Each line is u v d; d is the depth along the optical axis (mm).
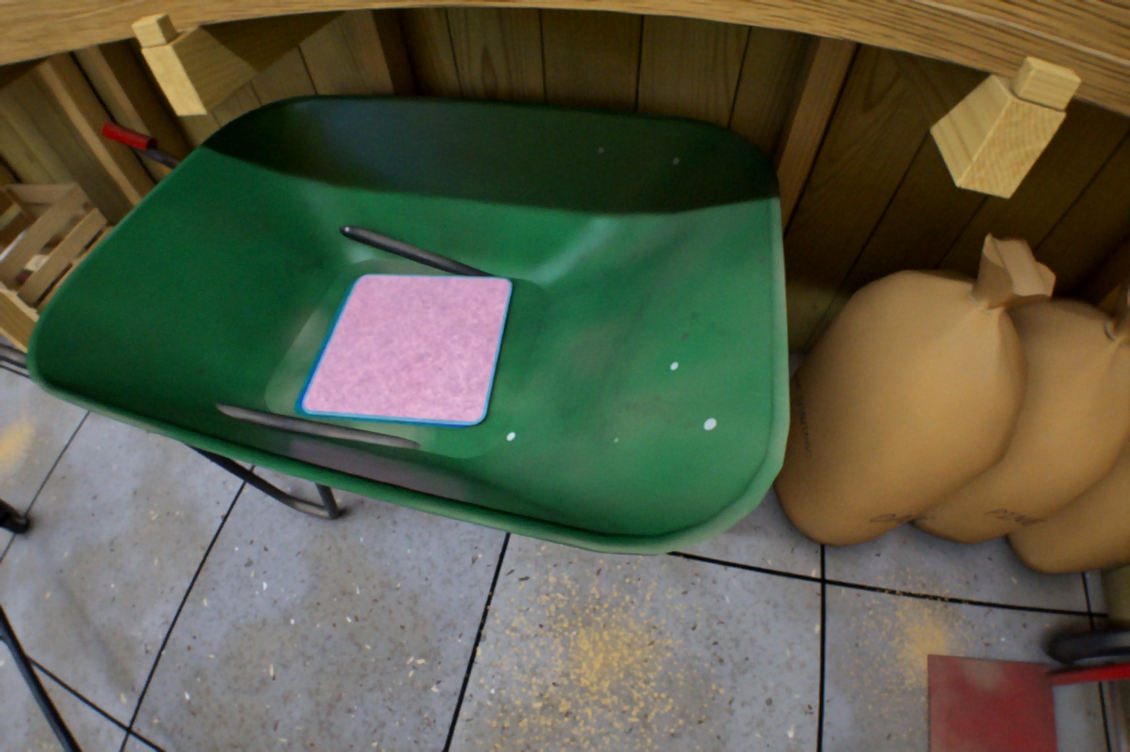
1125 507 593
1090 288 728
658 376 506
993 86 254
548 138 684
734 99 684
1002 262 461
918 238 790
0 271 784
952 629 767
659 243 654
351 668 760
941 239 778
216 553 865
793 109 632
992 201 693
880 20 252
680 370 488
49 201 991
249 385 675
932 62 334
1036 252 739
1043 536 748
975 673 716
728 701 728
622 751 693
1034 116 240
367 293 784
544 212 747
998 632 755
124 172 988
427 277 801
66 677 706
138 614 790
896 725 689
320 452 459
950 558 839
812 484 752
